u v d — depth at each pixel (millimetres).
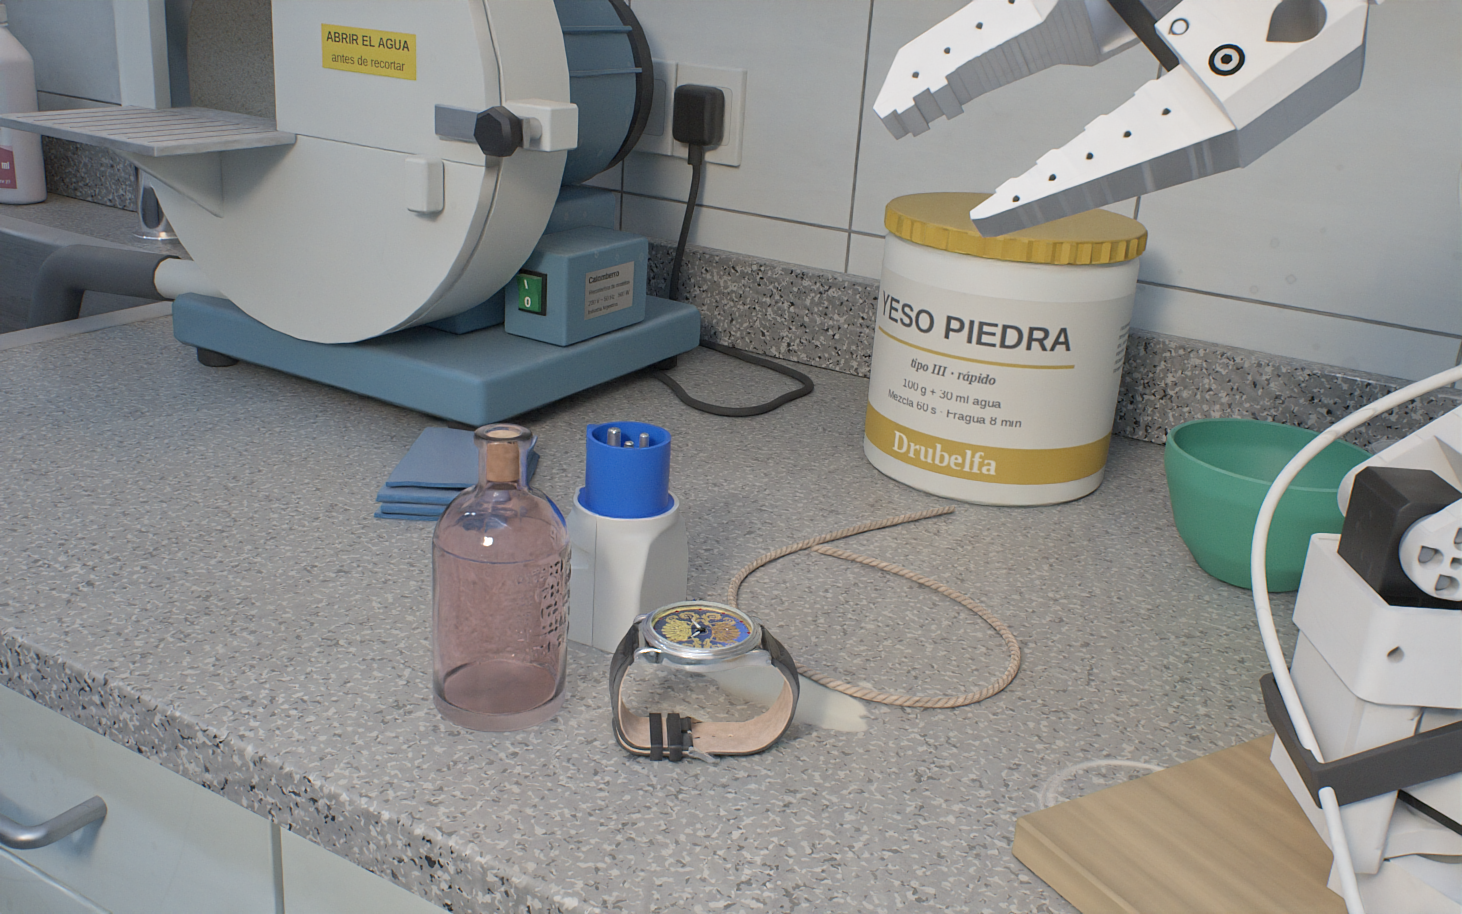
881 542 708
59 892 640
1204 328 873
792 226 1007
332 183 782
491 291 825
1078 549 717
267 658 555
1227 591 679
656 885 437
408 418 839
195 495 706
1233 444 732
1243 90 318
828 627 614
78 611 581
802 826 472
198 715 512
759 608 627
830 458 823
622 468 558
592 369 867
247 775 498
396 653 566
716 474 784
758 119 999
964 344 740
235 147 751
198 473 734
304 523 682
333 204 786
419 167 724
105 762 590
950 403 753
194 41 857
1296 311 842
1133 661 603
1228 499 649
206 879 572
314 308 816
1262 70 316
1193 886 428
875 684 568
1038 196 341
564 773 492
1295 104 325
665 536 575
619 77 919
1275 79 317
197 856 572
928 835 472
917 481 777
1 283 1270
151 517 676
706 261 1028
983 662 592
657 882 438
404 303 777
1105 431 782
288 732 505
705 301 1038
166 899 593
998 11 353
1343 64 319
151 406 829
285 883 544
